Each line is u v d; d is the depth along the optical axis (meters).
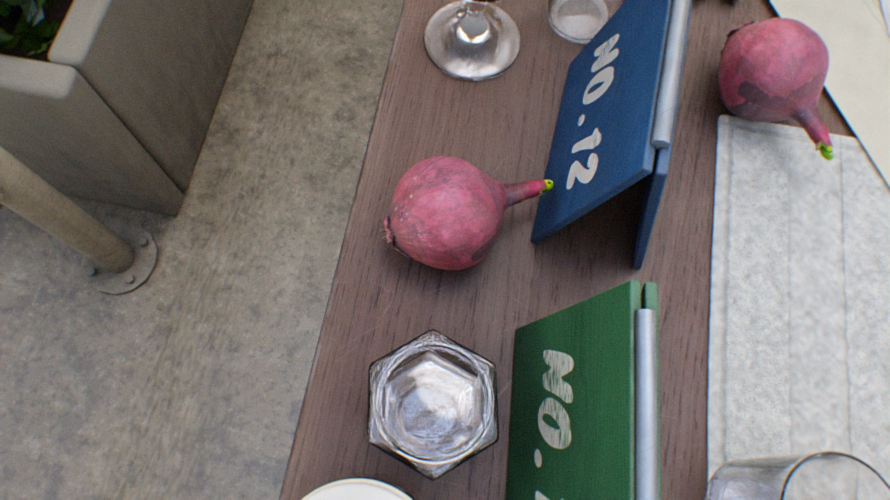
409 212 0.365
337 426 0.383
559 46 0.479
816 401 0.391
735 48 0.422
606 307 0.296
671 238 0.428
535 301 0.412
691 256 0.424
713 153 0.451
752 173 0.443
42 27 0.816
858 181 0.443
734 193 0.438
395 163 0.443
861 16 0.491
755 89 0.411
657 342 0.271
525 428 0.360
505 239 0.426
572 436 0.305
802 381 0.395
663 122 0.301
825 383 0.395
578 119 0.409
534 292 0.414
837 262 0.422
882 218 0.434
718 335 0.404
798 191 0.439
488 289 0.414
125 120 0.937
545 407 0.339
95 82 0.842
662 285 0.417
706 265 0.422
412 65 0.470
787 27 0.403
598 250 0.424
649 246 0.426
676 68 0.312
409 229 0.368
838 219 0.433
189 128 1.147
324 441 0.380
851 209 0.436
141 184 1.035
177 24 1.029
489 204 0.367
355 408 0.387
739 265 0.420
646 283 0.280
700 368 0.399
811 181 0.442
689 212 0.435
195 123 1.168
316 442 0.380
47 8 0.869
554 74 0.470
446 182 0.360
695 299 0.414
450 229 0.357
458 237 0.359
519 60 0.474
